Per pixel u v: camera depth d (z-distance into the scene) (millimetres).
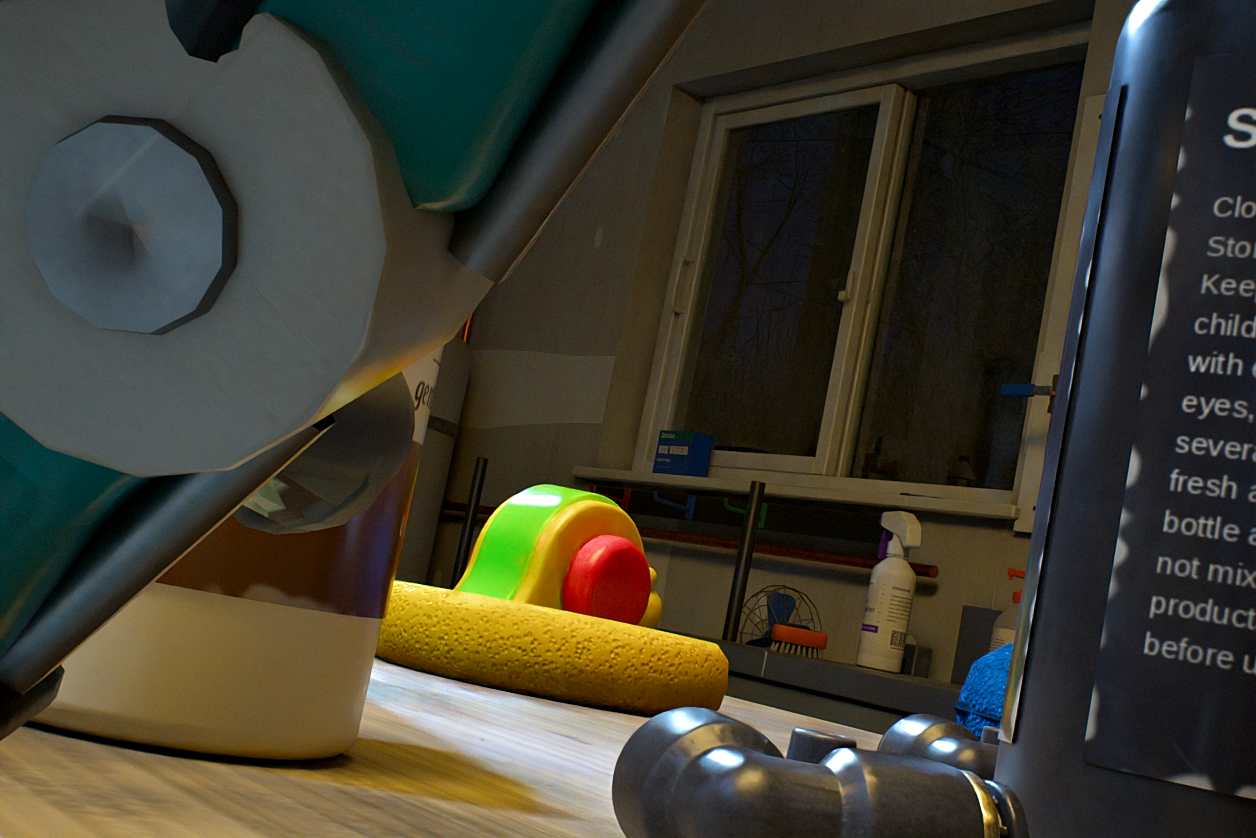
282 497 73
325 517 75
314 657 207
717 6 3804
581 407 3870
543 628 423
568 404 3916
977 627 2769
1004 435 11216
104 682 195
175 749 199
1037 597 220
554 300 4069
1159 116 218
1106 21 2868
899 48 3360
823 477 3311
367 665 219
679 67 3869
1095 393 217
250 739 201
